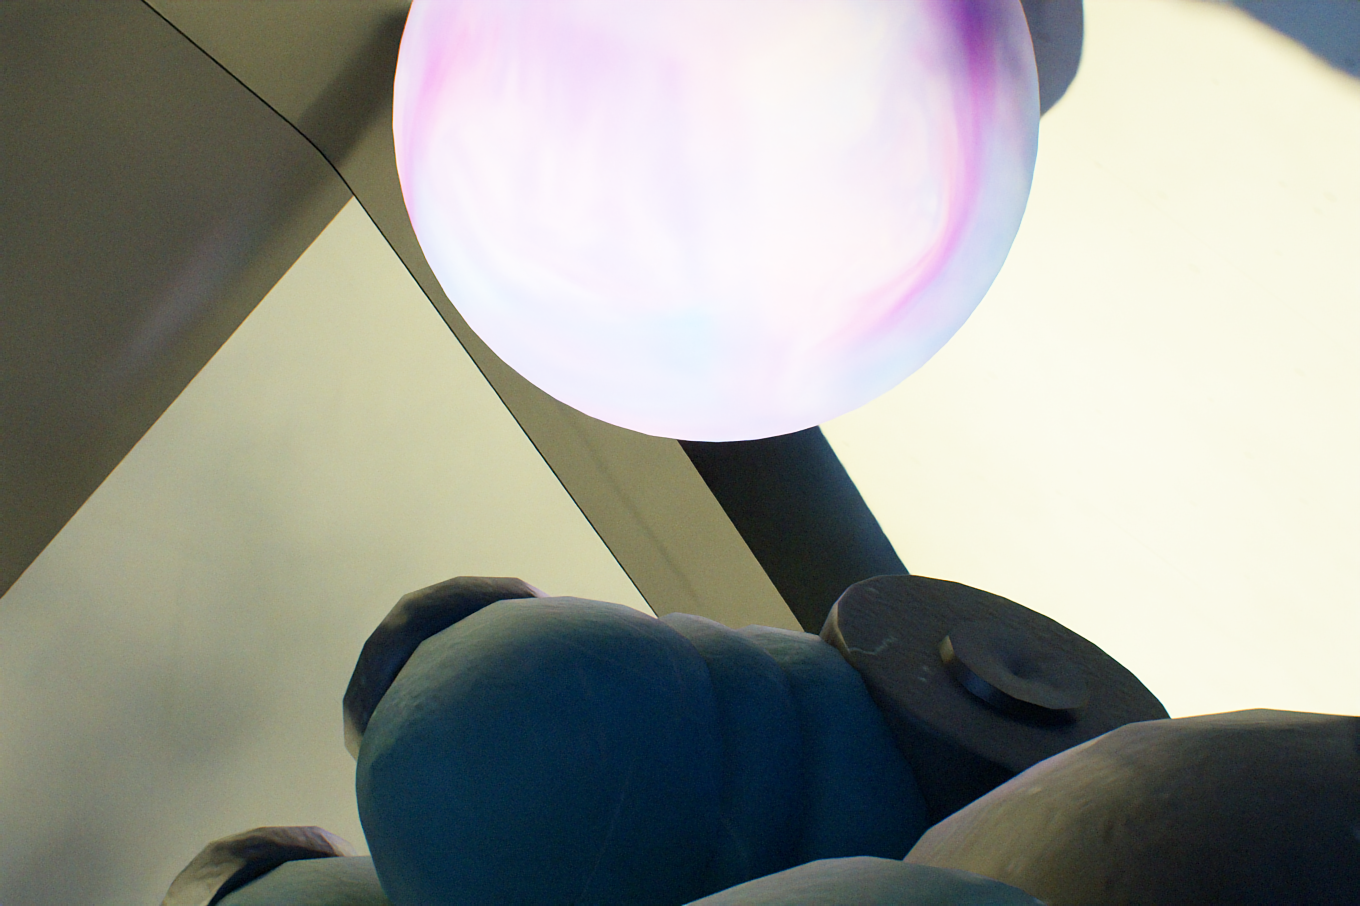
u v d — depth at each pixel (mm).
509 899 85
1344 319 180
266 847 97
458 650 87
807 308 154
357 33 190
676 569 219
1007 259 200
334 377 191
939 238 156
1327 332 183
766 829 86
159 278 181
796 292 153
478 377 200
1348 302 179
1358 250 173
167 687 188
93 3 183
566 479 208
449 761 85
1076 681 94
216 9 186
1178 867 50
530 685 85
